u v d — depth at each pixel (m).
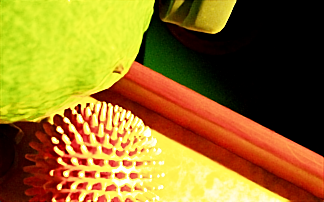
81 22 0.085
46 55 0.085
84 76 0.092
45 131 0.357
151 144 0.351
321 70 1.394
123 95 0.404
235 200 0.382
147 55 1.128
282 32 1.277
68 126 0.320
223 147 0.393
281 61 1.252
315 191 0.377
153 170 0.354
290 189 0.385
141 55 1.143
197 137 0.397
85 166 0.314
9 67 0.084
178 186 0.384
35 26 0.081
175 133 0.397
